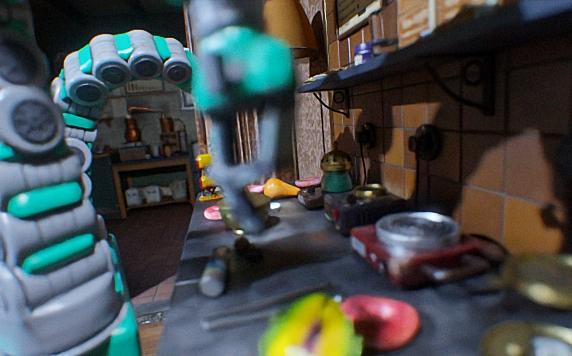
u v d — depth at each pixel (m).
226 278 0.555
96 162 4.181
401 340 0.352
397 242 0.493
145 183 4.920
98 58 0.735
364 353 0.356
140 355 0.520
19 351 0.433
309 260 0.596
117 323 0.509
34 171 0.440
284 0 1.256
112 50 0.753
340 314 0.324
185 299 0.499
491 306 0.414
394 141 0.857
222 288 0.494
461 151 0.624
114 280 0.537
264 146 0.254
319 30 1.387
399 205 0.688
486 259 0.481
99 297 0.487
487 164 0.561
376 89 0.917
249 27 0.248
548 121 0.446
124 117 4.703
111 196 4.291
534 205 0.482
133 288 2.424
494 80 0.524
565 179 0.418
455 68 0.609
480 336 0.363
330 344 0.304
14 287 0.415
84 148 0.831
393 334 0.352
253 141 1.948
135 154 4.347
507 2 0.373
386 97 0.870
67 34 4.394
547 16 0.299
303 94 1.752
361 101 1.024
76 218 0.487
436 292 0.457
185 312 0.465
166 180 4.975
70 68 0.758
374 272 0.530
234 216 0.296
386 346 0.351
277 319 0.345
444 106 0.649
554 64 0.427
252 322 0.429
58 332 0.441
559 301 0.256
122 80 0.783
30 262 0.431
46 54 4.382
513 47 0.483
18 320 0.420
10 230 0.413
